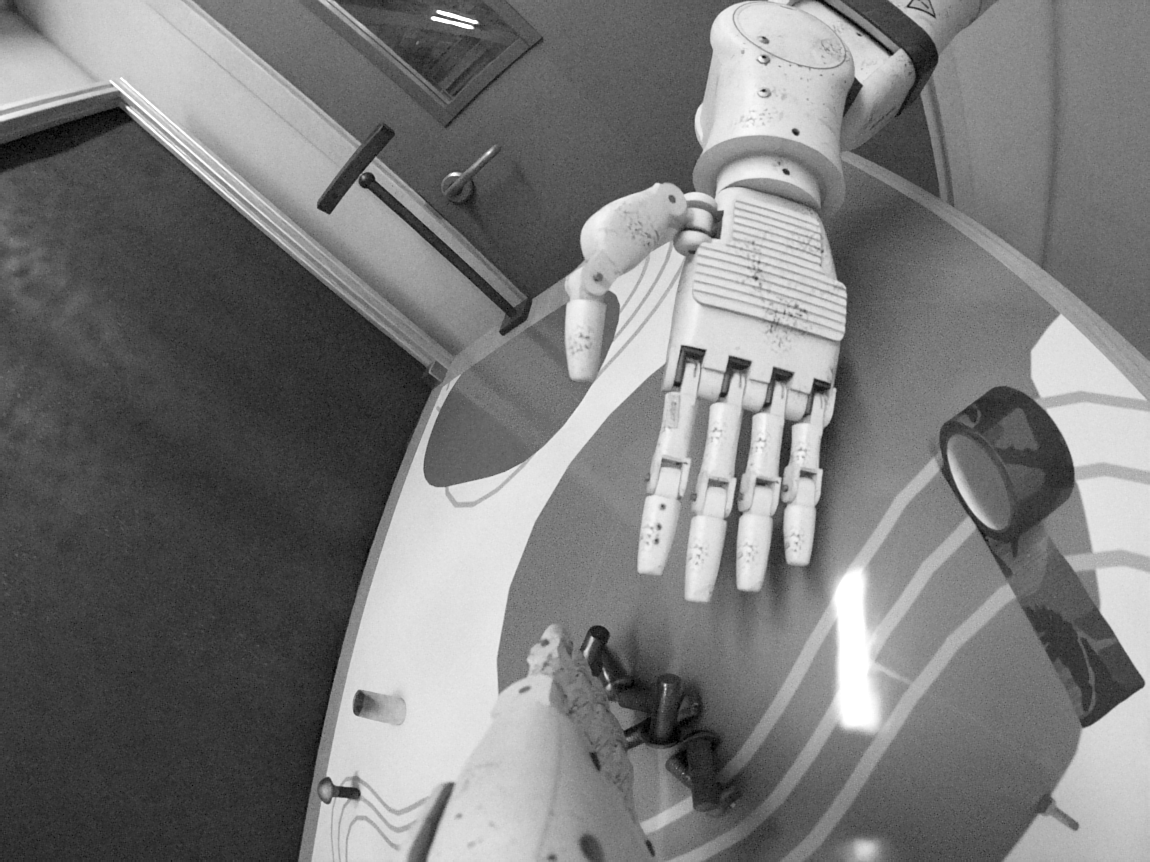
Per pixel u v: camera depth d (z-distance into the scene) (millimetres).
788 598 162
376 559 508
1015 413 79
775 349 140
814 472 138
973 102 277
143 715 189
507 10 358
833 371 138
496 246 725
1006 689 65
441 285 799
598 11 356
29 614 129
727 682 156
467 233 704
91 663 168
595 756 68
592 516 289
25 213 159
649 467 279
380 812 214
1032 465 70
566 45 406
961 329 152
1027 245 407
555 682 94
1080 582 60
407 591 400
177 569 302
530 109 500
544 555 297
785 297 136
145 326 326
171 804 156
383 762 255
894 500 147
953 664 87
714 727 144
